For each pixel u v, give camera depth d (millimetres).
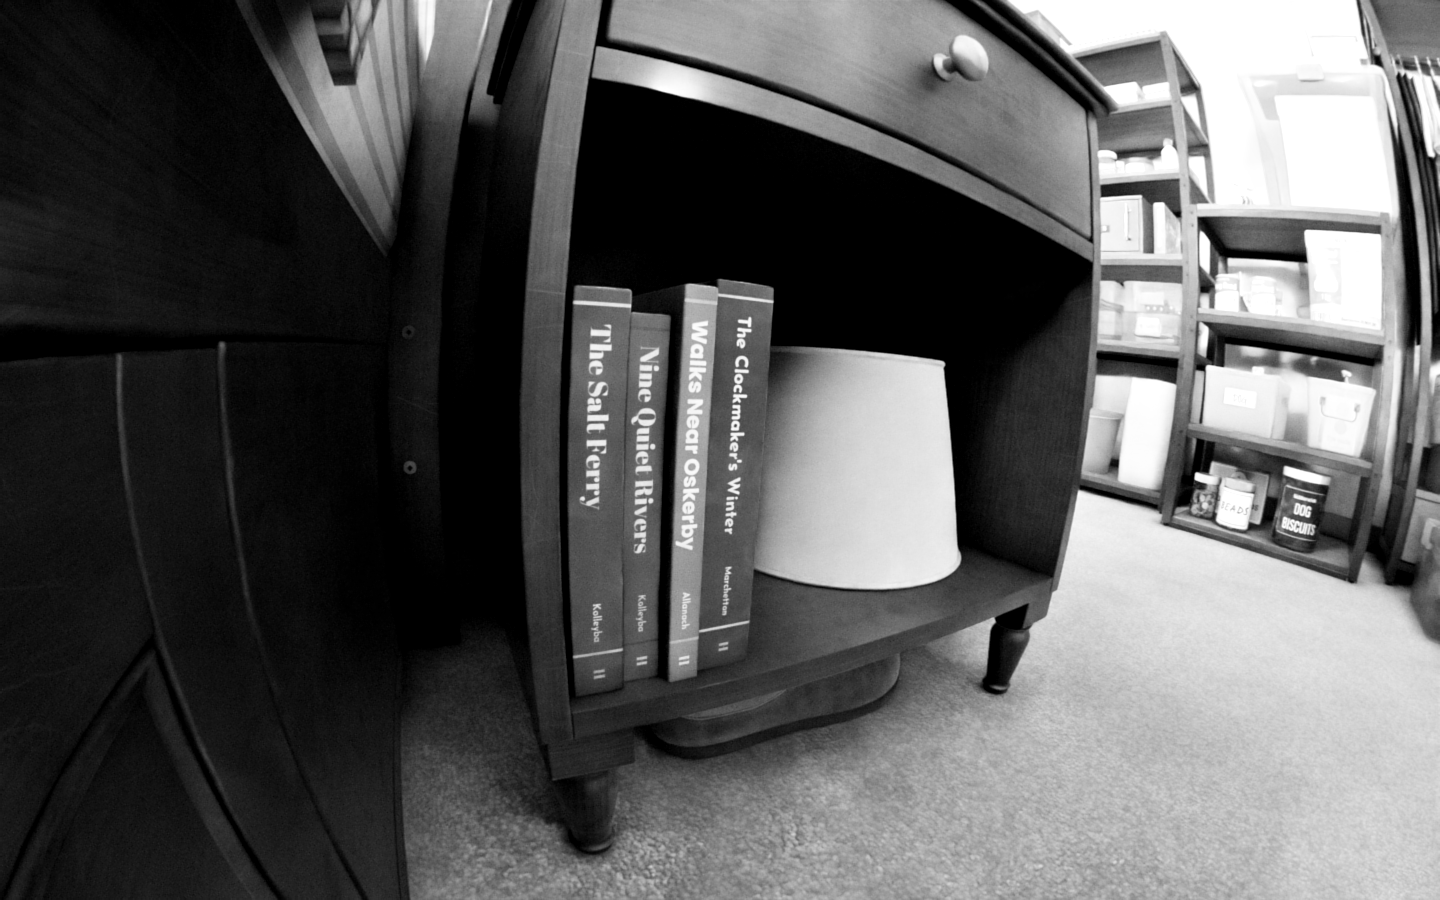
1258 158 1131
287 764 105
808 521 445
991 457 535
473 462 581
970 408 556
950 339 573
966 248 459
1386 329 613
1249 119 1111
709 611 299
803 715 447
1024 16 292
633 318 249
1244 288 1299
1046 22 1524
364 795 177
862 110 265
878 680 484
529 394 215
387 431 447
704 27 212
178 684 61
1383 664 400
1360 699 351
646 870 289
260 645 108
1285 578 787
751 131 255
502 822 309
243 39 61
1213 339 1389
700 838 322
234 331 98
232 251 90
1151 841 275
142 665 51
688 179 343
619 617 269
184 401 74
